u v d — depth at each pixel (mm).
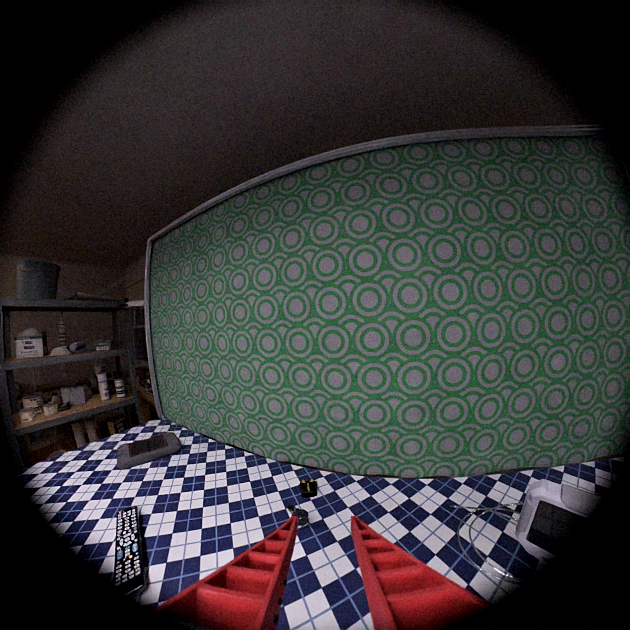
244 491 406
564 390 283
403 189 438
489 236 369
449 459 386
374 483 420
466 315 387
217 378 647
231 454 573
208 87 551
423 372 422
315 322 517
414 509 310
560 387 288
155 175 1003
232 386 616
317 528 297
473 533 212
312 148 1066
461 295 392
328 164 505
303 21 356
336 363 493
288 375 546
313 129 908
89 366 2015
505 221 351
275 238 565
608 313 246
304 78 588
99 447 455
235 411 616
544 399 307
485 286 372
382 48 446
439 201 404
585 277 268
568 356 284
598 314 255
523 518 105
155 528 244
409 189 432
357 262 481
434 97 638
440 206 404
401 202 440
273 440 559
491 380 361
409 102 694
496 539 185
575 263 278
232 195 613
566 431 270
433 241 416
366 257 474
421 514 292
